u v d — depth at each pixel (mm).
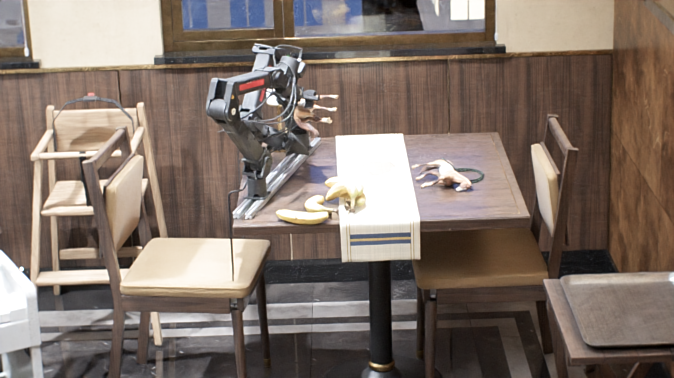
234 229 4450
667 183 4830
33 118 5774
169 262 4928
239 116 4425
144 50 5709
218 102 4411
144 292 4775
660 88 4890
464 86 5749
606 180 5873
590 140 5822
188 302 4771
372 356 5053
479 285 4760
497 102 5771
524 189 5882
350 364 5206
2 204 5882
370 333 5037
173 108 5766
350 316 5662
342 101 5764
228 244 5078
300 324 5605
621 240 5673
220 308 4763
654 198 5041
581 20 5687
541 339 5274
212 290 4742
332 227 4451
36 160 5309
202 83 5737
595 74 5739
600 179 5872
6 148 5810
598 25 5694
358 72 5729
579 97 5767
